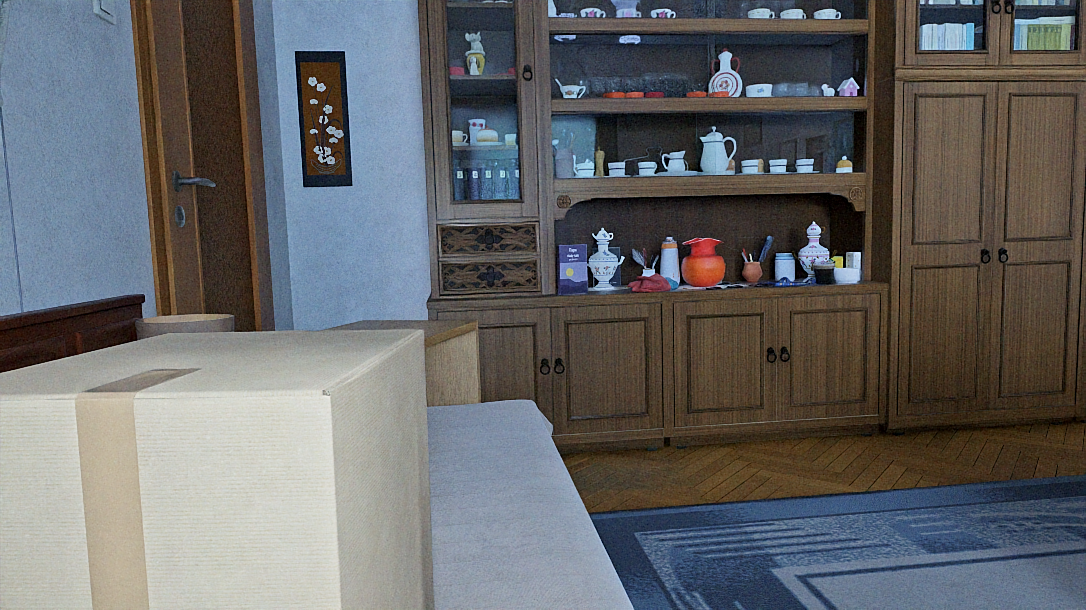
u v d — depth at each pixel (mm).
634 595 1703
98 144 1429
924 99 2804
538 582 730
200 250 1885
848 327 2879
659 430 2823
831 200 3249
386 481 472
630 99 2802
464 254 2752
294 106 2954
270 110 2804
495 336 2707
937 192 2848
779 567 1822
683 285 3078
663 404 2813
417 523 565
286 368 427
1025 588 1681
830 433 2943
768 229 3240
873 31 2895
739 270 3242
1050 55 2851
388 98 2997
